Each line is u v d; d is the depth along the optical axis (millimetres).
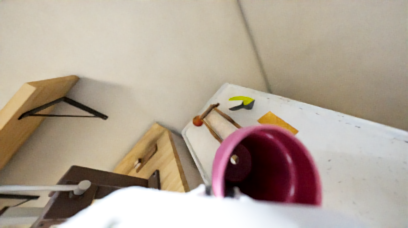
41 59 372
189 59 616
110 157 624
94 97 485
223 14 602
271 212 76
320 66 567
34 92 265
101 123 537
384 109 503
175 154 517
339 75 534
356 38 397
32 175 485
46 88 295
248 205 83
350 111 637
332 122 282
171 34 528
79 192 268
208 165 446
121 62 482
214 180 126
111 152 616
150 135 657
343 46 441
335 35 433
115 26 428
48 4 335
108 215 68
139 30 467
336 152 248
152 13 464
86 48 414
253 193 184
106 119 541
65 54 394
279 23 549
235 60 761
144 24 467
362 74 465
